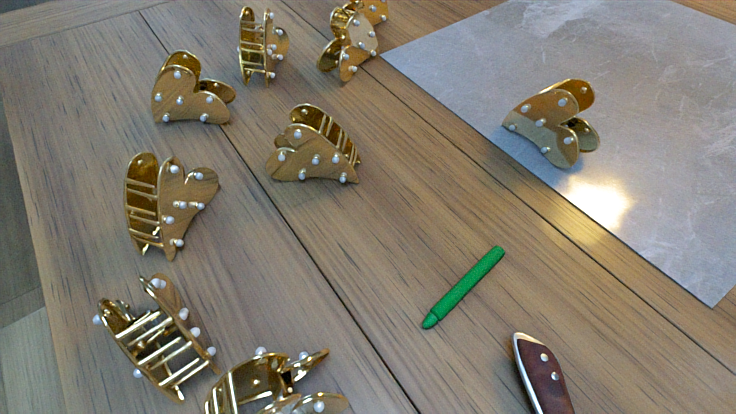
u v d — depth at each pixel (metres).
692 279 0.282
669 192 0.331
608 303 0.274
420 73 0.441
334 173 0.336
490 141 0.374
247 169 0.358
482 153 0.365
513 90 0.419
